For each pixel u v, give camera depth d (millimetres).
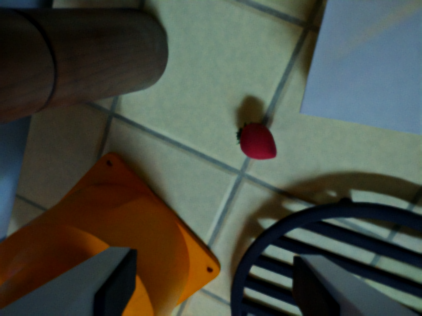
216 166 292
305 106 220
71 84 180
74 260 250
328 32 205
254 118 273
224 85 272
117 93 236
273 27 253
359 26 200
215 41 265
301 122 266
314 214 263
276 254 300
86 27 192
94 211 269
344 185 270
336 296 76
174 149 297
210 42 266
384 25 197
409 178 258
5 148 361
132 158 309
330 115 218
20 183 346
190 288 324
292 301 287
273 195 286
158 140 298
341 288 76
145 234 273
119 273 86
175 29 270
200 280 319
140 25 242
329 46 207
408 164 256
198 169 296
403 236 270
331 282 80
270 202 289
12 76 142
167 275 275
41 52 158
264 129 256
